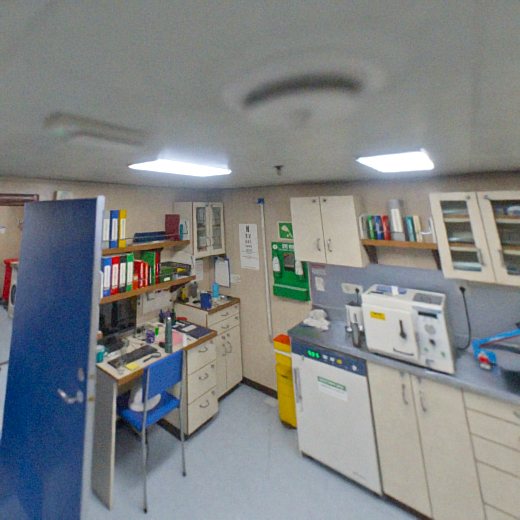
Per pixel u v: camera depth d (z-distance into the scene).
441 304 1.989
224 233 3.818
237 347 3.297
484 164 1.830
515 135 1.109
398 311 2.030
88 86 0.659
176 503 1.982
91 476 2.111
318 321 2.713
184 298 3.353
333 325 2.668
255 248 3.483
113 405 2.064
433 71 0.592
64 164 1.777
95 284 1.559
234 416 2.812
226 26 0.445
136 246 2.776
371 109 0.817
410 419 1.933
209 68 0.577
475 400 1.752
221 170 1.995
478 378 1.830
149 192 3.364
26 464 1.739
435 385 1.877
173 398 2.344
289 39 0.479
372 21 0.434
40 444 1.670
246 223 3.620
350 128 1.009
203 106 0.789
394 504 1.968
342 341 2.345
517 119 0.911
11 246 6.752
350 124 0.961
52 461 1.561
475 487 1.703
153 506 1.963
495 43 0.492
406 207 2.570
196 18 0.426
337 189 2.972
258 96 0.625
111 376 2.125
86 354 1.496
